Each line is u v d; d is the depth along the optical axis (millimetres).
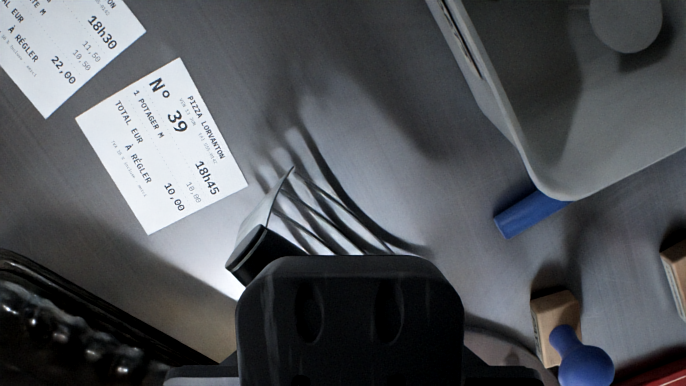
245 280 232
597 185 217
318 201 330
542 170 217
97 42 273
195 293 363
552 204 314
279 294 114
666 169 315
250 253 224
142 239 341
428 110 299
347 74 288
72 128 300
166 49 278
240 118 301
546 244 346
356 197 328
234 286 361
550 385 400
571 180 220
